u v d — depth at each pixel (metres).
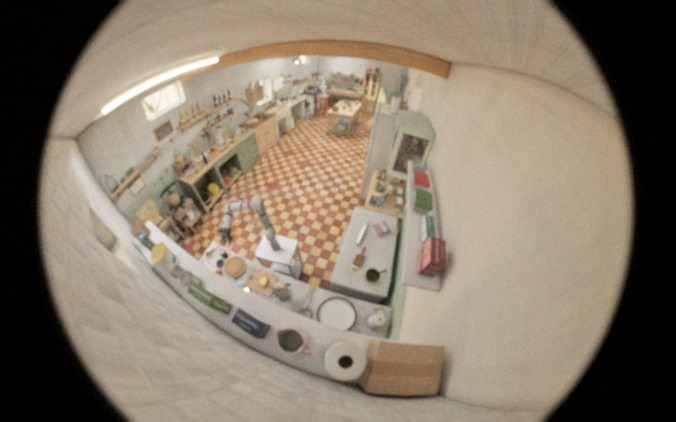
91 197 0.330
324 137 5.107
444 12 0.173
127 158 1.345
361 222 2.002
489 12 0.088
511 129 0.414
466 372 0.305
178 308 0.404
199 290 0.500
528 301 0.230
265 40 0.948
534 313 0.193
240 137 3.301
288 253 1.820
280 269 2.169
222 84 2.688
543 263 0.223
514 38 0.113
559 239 0.186
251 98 3.546
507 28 0.099
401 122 1.547
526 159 0.341
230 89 2.961
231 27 0.354
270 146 4.509
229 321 0.577
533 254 0.268
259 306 0.645
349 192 3.555
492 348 0.270
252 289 1.402
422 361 0.406
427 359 0.409
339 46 1.240
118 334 0.067
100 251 0.175
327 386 0.374
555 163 0.215
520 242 0.332
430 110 1.721
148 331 0.140
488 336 0.313
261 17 0.326
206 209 2.848
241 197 3.311
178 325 0.273
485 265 0.477
